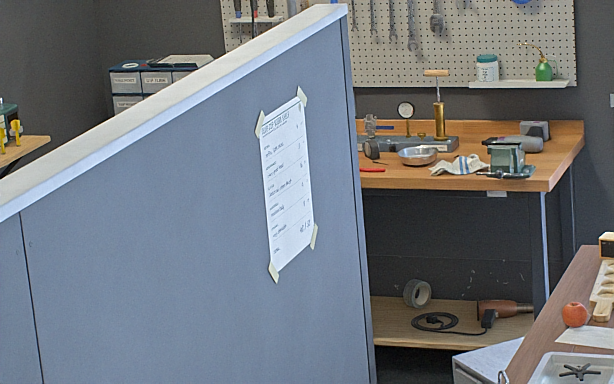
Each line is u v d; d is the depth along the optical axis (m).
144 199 2.379
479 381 5.450
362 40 6.282
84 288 2.217
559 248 6.273
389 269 6.551
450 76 6.198
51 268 2.133
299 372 2.979
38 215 2.099
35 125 6.262
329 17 3.078
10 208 2.029
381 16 6.226
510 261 6.356
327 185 3.097
